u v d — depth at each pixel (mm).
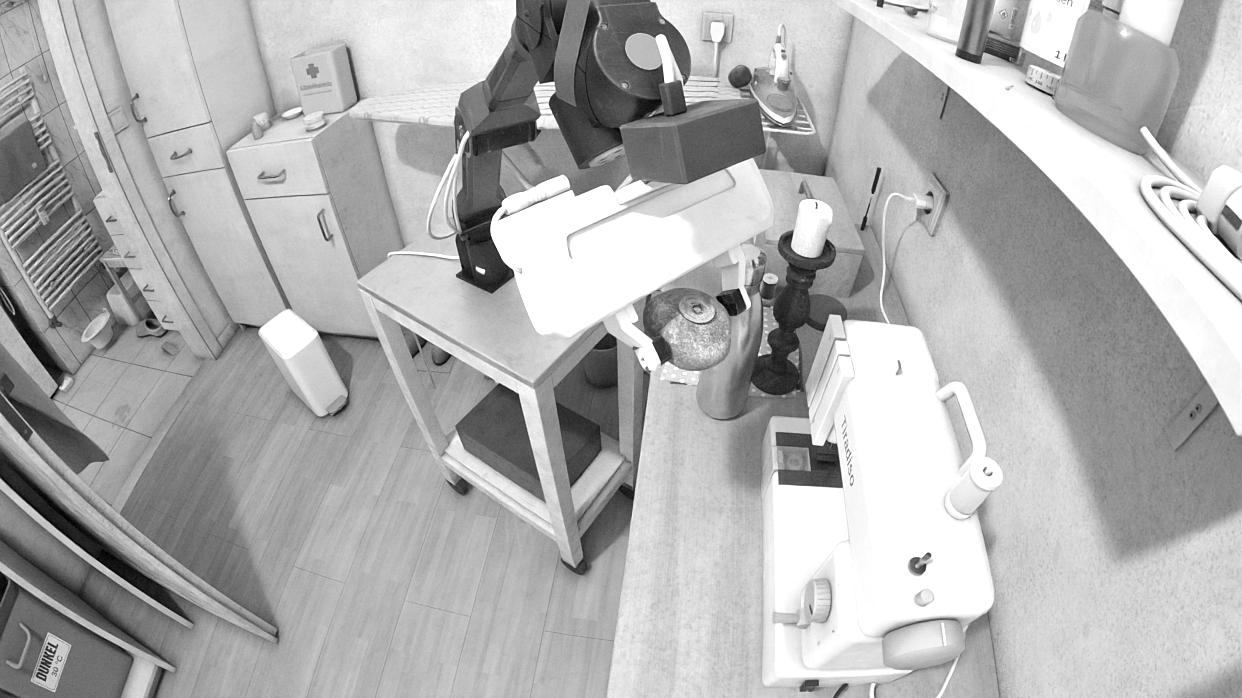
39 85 1145
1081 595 349
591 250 312
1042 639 387
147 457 1413
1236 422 98
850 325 471
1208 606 197
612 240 319
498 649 1132
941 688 439
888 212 985
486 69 1396
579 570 1247
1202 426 242
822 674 409
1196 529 230
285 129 1338
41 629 568
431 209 650
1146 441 305
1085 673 308
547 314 297
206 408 1605
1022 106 258
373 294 889
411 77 1419
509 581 1263
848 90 1250
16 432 408
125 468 1368
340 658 1065
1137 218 159
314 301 1708
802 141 1459
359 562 1263
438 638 1138
